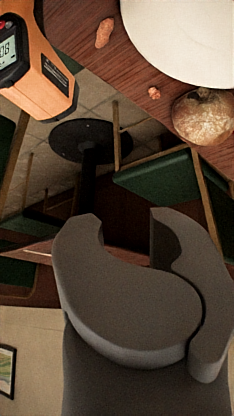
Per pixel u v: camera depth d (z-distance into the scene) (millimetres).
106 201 2228
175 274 124
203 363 85
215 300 107
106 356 99
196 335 94
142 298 111
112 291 115
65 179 2442
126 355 93
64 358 104
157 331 96
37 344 2353
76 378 96
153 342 93
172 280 119
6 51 209
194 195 1485
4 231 3327
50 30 326
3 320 2847
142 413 79
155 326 98
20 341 2540
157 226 173
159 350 90
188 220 168
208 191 1077
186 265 127
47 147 1985
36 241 1386
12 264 2217
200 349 88
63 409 95
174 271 124
